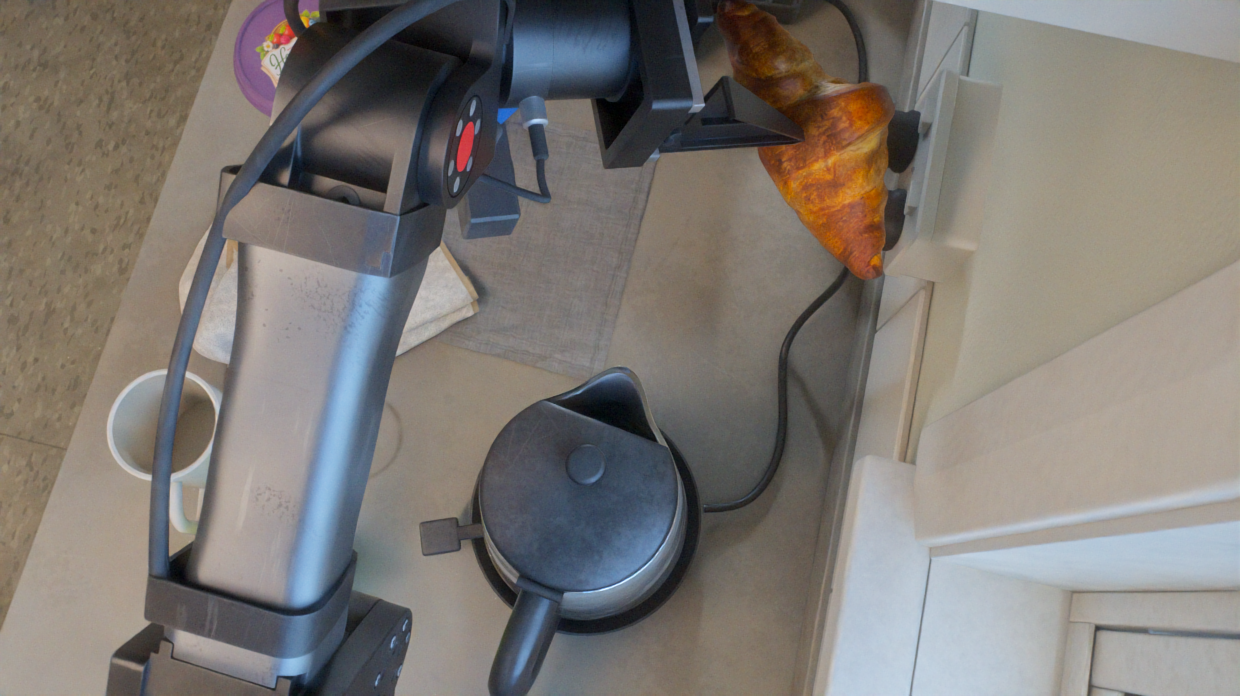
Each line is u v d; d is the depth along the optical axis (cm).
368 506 80.4
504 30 36.9
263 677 37.3
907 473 55.3
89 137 187.0
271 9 78.7
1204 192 34.0
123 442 73.5
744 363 83.3
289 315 35.1
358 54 31.0
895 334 71.5
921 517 53.4
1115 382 33.6
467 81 34.8
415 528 80.0
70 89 189.3
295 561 36.8
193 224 86.2
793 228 86.2
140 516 80.2
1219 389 27.6
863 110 49.5
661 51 41.5
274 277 34.7
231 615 36.7
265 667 37.2
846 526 56.3
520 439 59.5
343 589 39.4
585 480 56.8
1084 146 45.9
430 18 36.2
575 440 59.4
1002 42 63.8
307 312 34.9
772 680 77.3
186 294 81.9
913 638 53.2
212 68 89.8
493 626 78.2
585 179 87.2
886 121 50.3
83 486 80.8
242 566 37.0
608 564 57.8
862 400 77.5
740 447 81.6
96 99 188.9
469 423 82.1
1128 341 33.4
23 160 185.8
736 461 81.4
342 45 33.9
